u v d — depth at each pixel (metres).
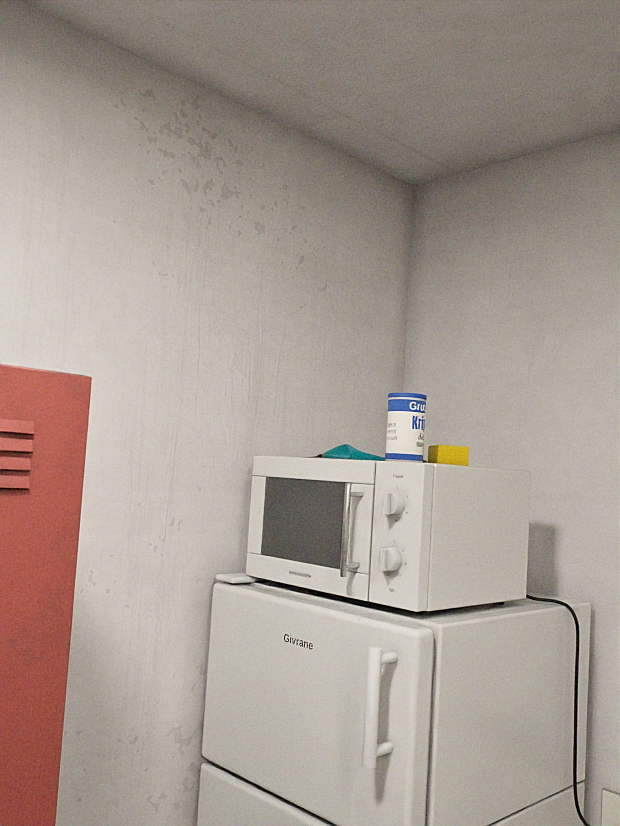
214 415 1.714
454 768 1.344
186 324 1.666
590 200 1.818
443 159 2.010
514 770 1.475
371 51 1.517
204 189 1.702
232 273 1.753
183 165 1.664
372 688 1.259
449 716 1.336
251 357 1.788
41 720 0.964
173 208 1.646
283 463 1.626
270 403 1.827
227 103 1.747
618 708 1.662
